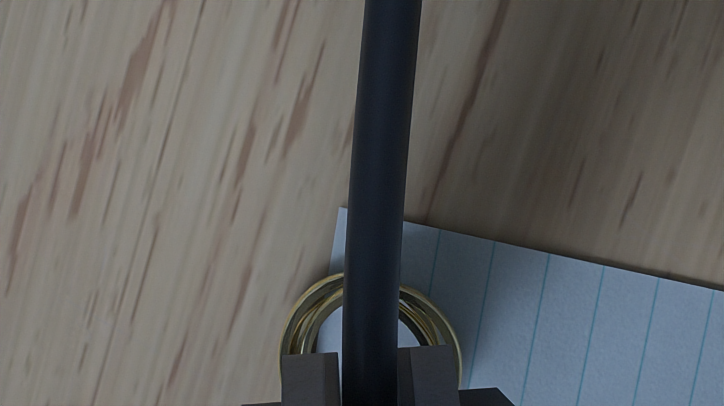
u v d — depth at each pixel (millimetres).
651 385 257
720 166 250
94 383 263
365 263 228
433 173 253
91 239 259
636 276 253
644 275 253
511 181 253
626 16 247
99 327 261
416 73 250
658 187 251
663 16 246
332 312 253
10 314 262
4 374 264
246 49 251
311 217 256
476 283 255
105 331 261
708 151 250
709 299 253
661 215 252
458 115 251
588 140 251
